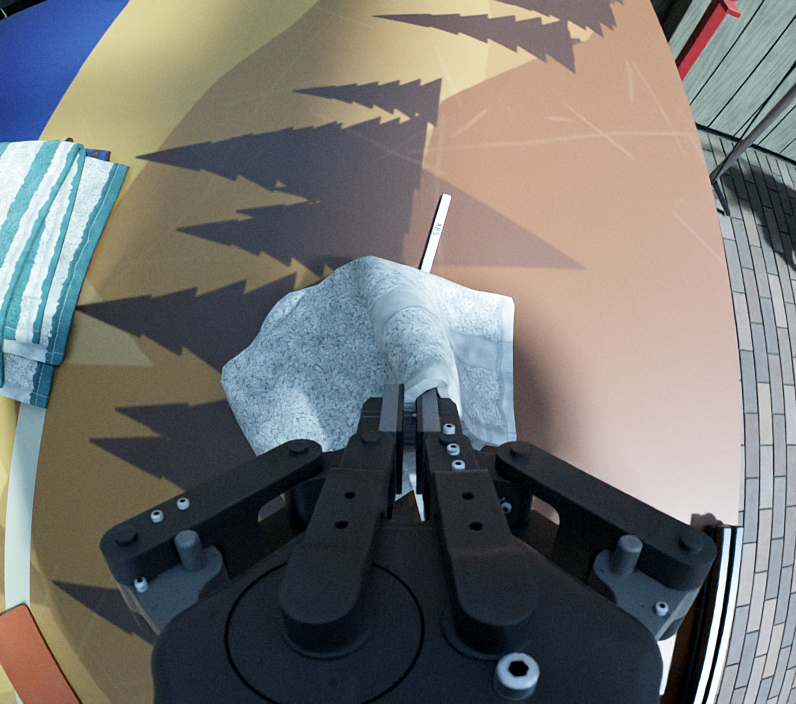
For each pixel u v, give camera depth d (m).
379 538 0.081
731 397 0.273
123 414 0.257
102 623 0.219
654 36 0.375
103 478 0.245
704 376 0.277
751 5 0.855
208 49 0.343
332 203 0.299
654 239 0.303
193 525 0.079
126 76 0.335
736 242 1.337
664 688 0.220
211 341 0.271
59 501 0.239
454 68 0.339
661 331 0.284
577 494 0.092
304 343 0.247
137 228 0.291
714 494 0.256
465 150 0.315
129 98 0.326
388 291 0.199
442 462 0.105
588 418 0.267
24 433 0.248
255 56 0.339
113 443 0.251
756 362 1.221
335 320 0.257
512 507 0.107
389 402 0.139
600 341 0.280
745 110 1.289
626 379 0.274
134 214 0.294
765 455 1.142
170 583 0.072
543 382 0.272
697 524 0.250
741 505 1.100
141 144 0.312
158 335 0.271
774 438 1.156
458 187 0.306
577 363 0.276
